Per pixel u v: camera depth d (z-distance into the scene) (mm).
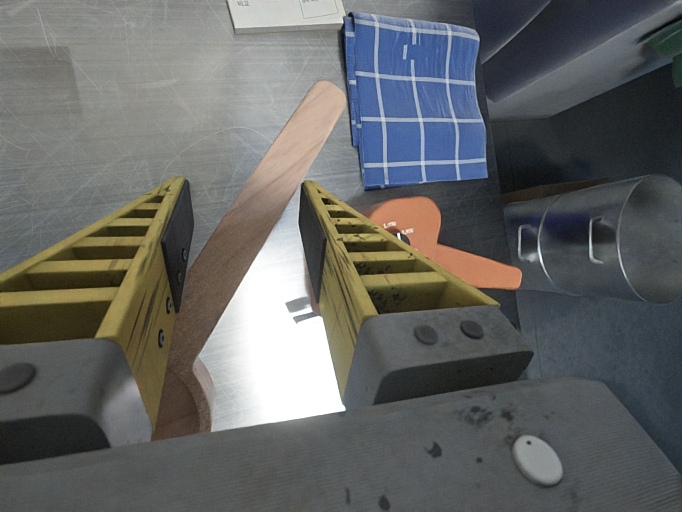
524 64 592
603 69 1037
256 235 111
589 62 961
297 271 304
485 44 619
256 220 111
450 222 356
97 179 256
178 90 273
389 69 326
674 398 1805
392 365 54
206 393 104
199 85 278
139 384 60
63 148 249
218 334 283
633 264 825
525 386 51
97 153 256
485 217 370
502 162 1436
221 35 284
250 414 291
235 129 288
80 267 64
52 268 63
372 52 315
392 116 325
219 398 283
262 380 295
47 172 246
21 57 241
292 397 303
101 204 257
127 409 54
